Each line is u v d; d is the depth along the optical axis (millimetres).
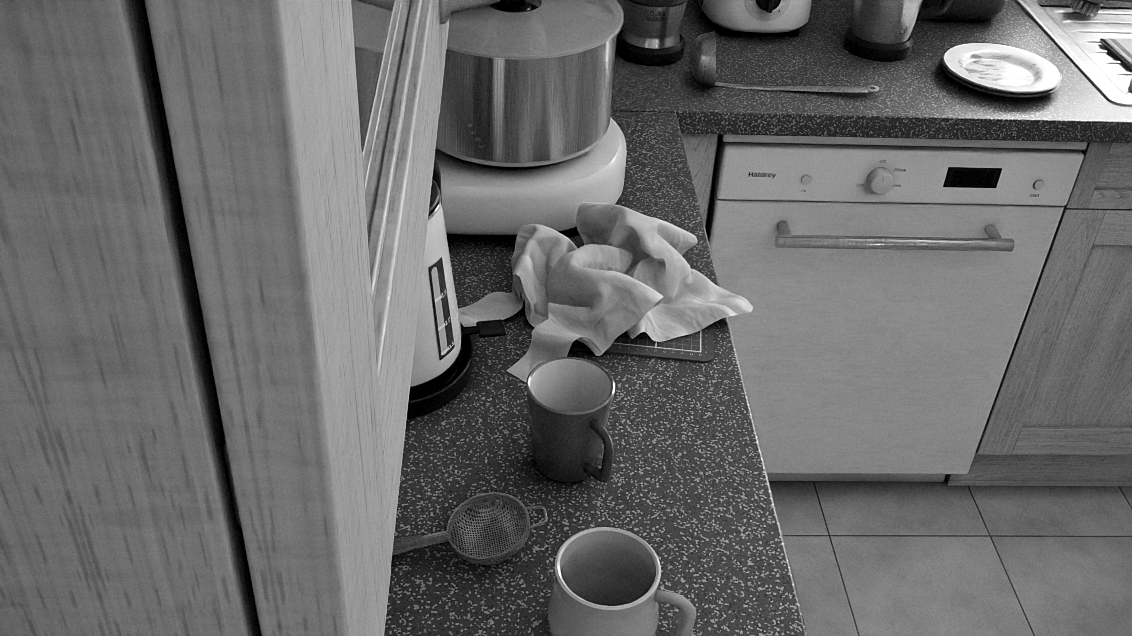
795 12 1951
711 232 1919
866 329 2054
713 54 1761
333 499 208
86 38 151
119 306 178
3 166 162
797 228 1917
